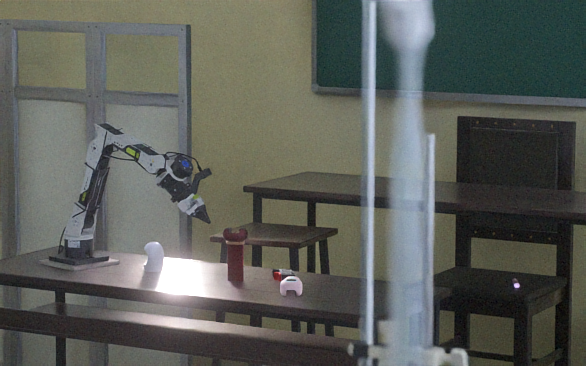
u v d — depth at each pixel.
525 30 6.989
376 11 7.310
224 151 7.787
